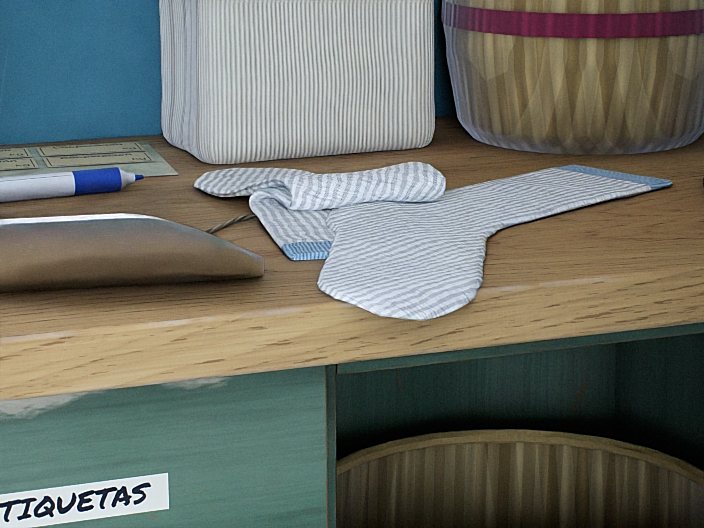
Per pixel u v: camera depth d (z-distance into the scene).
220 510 0.863
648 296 0.895
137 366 0.811
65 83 1.258
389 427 1.398
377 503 1.296
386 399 1.391
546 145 1.202
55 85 1.256
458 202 1.033
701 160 1.180
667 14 1.167
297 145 1.187
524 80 1.186
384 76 1.198
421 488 1.315
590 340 0.935
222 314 0.822
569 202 1.031
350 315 0.842
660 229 0.985
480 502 1.333
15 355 0.790
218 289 0.865
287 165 1.170
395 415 1.397
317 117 1.187
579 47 1.166
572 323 0.884
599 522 1.315
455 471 1.322
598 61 1.167
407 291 0.847
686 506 1.254
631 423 1.440
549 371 1.436
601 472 1.303
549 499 1.327
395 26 1.197
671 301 0.901
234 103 1.161
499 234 0.975
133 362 0.810
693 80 1.197
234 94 1.159
